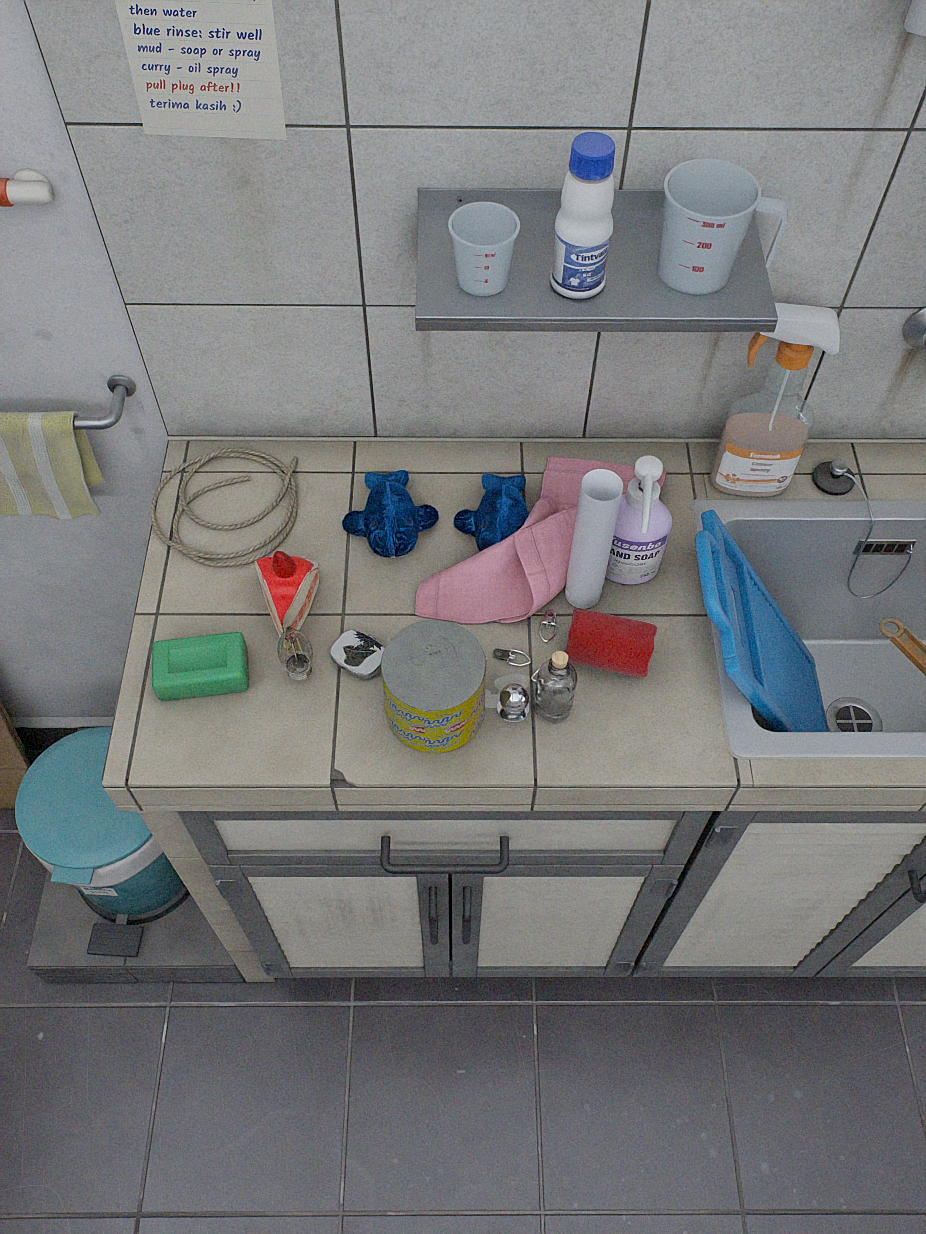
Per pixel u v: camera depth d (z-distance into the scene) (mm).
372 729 1074
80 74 904
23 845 1891
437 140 956
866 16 867
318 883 1315
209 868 1250
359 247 1054
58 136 960
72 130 947
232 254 1058
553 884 1321
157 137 952
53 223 1037
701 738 1072
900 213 1023
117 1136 1642
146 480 1358
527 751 1062
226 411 1243
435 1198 1601
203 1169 1619
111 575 1534
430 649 1019
